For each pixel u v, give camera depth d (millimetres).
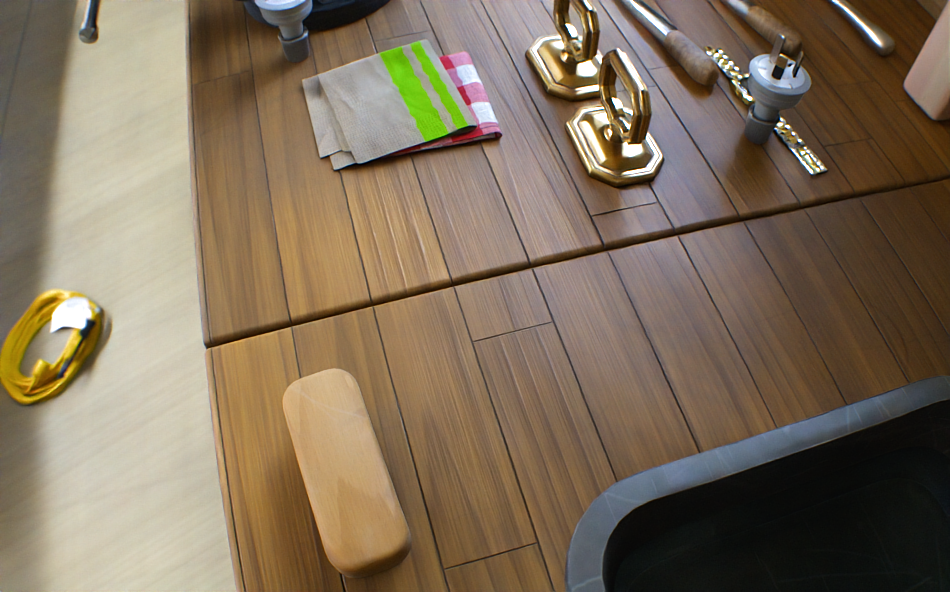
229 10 510
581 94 451
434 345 365
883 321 375
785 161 433
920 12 531
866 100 467
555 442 340
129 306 1444
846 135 448
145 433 1305
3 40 1945
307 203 411
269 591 304
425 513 323
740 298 381
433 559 313
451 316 374
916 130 454
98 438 1298
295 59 472
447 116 432
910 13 529
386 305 377
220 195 415
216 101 457
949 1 400
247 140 437
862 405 273
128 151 1670
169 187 1607
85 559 1183
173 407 1332
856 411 272
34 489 1243
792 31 475
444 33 490
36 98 1791
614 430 343
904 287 387
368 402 350
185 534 1212
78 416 1319
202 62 478
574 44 444
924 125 457
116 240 1531
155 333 1412
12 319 1429
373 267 389
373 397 351
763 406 350
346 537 283
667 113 451
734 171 427
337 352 363
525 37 488
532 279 385
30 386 1319
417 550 315
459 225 403
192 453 1287
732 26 503
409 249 394
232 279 385
